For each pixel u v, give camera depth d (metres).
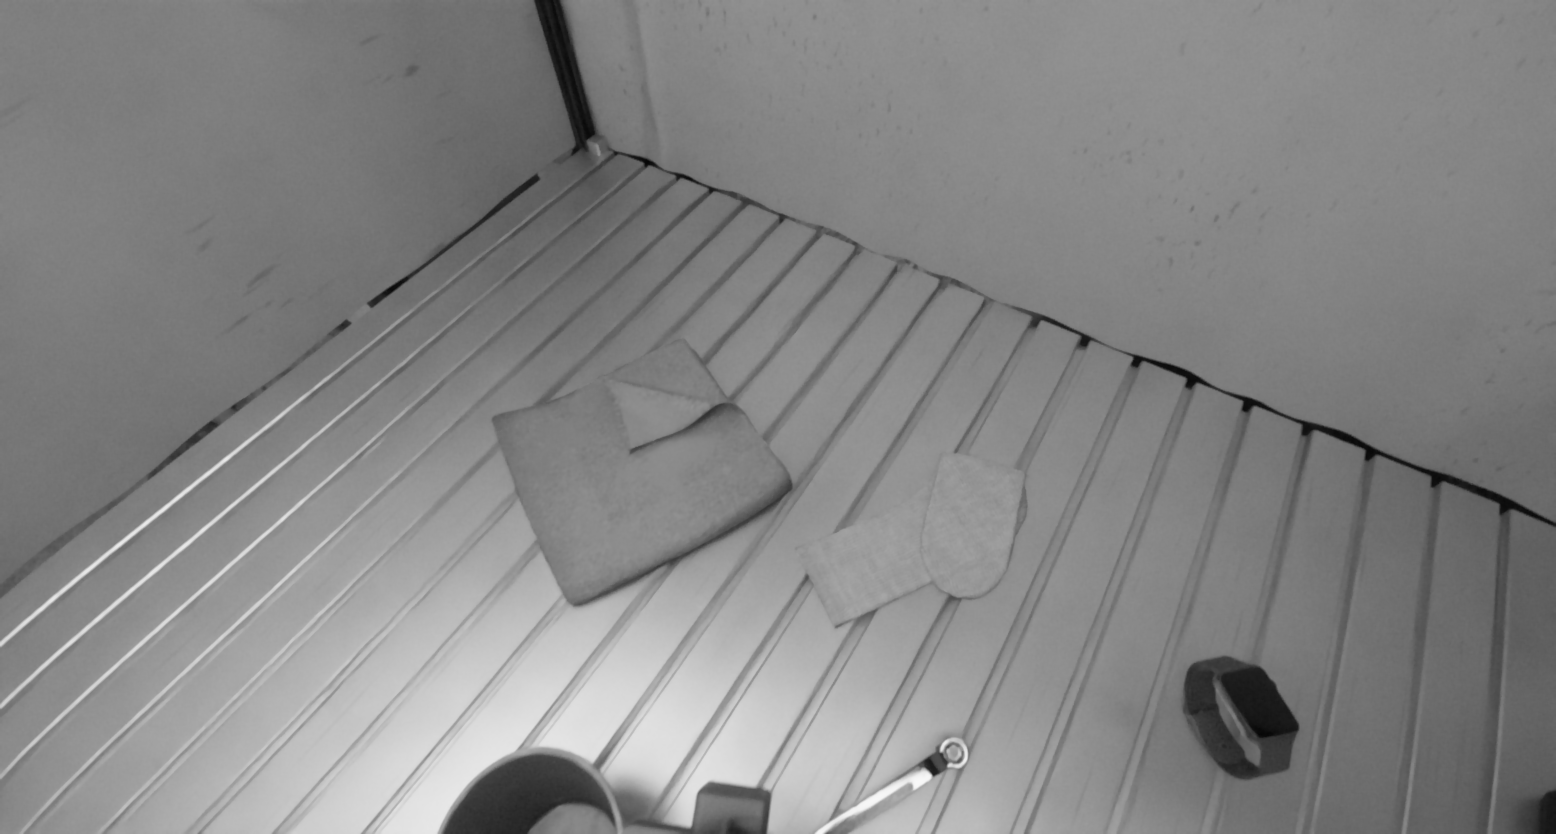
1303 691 0.491
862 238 0.777
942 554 0.555
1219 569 0.547
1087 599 0.537
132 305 0.570
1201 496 0.586
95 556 0.584
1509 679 0.489
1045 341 0.693
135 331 0.581
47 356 0.536
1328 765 0.462
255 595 0.560
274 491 0.618
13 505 0.556
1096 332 0.686
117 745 0.500
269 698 0.511
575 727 0.493
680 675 0.513
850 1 0.592
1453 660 0.499
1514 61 0.385
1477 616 0.517
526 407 0.636
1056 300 0.692
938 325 0.710
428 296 0.760
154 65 0.518
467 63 0.740
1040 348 0.688
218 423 1.685
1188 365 0.662
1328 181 0.487
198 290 0.605
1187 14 0.463
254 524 0.599
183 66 0.533
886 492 0.599
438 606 0.550
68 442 0.568
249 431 0.659
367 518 0.599
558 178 0.879
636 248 0.795
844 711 0.495
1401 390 0.563
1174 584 0.541
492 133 0.805
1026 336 0.713
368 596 0.556
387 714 0.509
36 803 0.469
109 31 0.487
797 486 0.614
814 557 0.561
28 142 0.472
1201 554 0.567
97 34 0.482
